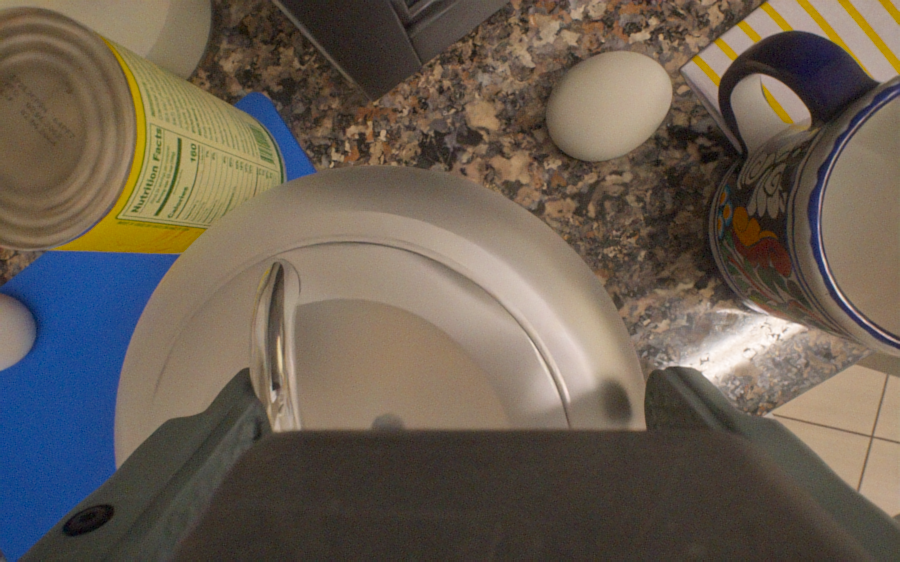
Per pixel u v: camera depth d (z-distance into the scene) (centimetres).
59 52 15.9
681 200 23.4
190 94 19.2
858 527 6.9
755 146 20.3
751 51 16.9
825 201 21.7
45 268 27.5
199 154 18.6
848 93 14.7
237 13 26.0
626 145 20.2
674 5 23.2
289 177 25.5
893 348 14.1
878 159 21.0
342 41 17.4
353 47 18.1
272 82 25.9
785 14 22.4
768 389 23.2
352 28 17.0
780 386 23.2
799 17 22.3
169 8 23.1
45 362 27.7
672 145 23.4
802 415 107.0
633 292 23.9
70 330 27.5
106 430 27.4
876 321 18.7
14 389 28.1
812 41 15.2
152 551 7.0
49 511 28.1
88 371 27.4
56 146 16.1
